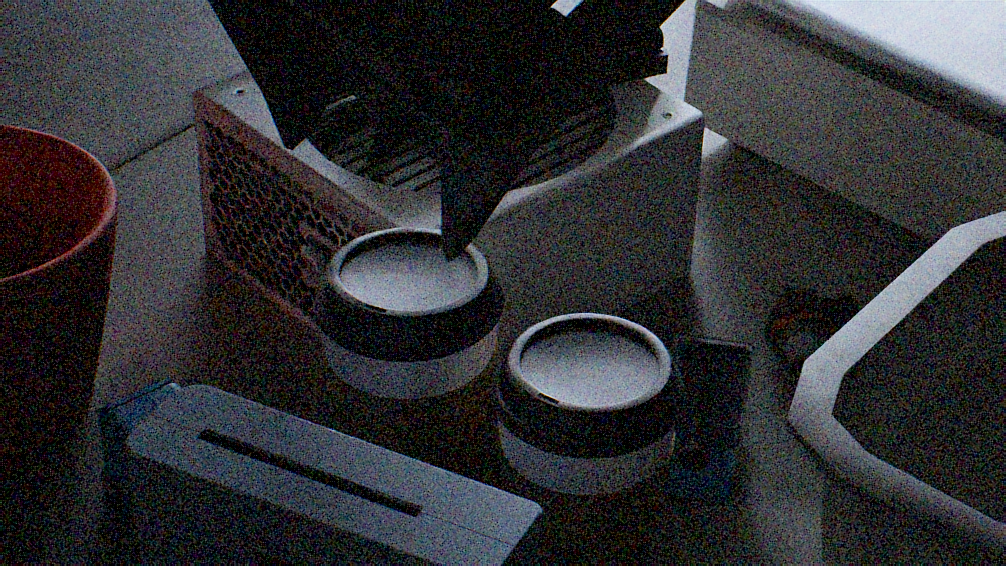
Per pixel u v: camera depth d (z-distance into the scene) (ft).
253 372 2.632
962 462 2.674
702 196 3.106
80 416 2.499
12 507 2.380
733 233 3.039
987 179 2.898
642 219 2.780
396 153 2.604
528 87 1.814
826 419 2.331
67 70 3.130
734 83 3.097
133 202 2.886
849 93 2.974
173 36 3.253
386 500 2.042
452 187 1.869
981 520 2.232
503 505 1.966
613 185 2.685
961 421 2.742
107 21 3.260
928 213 2.992
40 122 3.010
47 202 2.504
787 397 2.749
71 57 3.161
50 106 3.046
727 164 3.188
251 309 2.733
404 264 2.319
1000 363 2.818
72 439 2.485
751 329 2.857
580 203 2.643
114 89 3.107
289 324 2.720
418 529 1.924
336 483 2.053
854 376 2.430
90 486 2.426
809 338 2.755
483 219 2.006
